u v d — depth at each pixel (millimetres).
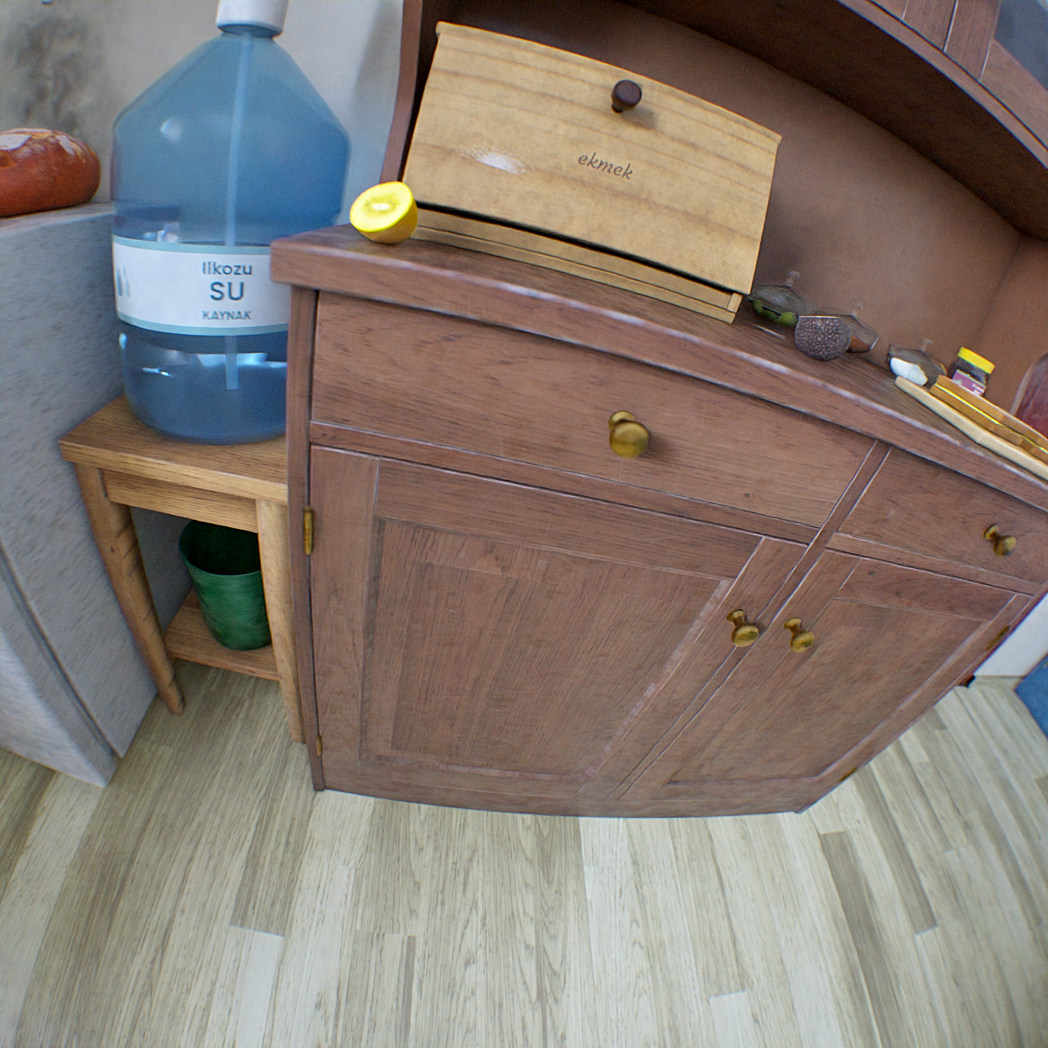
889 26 287
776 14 357
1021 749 1195
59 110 482
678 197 399
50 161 380
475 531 449
